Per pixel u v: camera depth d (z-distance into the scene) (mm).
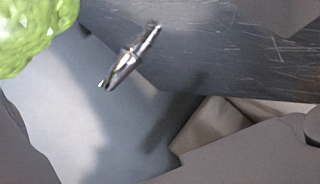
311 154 100
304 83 389
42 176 92
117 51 689
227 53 441
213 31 422
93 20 637
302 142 104
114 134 734
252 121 763
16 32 403
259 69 425
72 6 448
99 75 728
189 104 759
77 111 721
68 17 470
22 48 417
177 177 106
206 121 744
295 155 101
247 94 495
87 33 723
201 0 387
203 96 764
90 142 726
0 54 410
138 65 654
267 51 386
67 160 719
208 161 107
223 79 504
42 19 413
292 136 106
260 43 382
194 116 747
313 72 364
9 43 405
